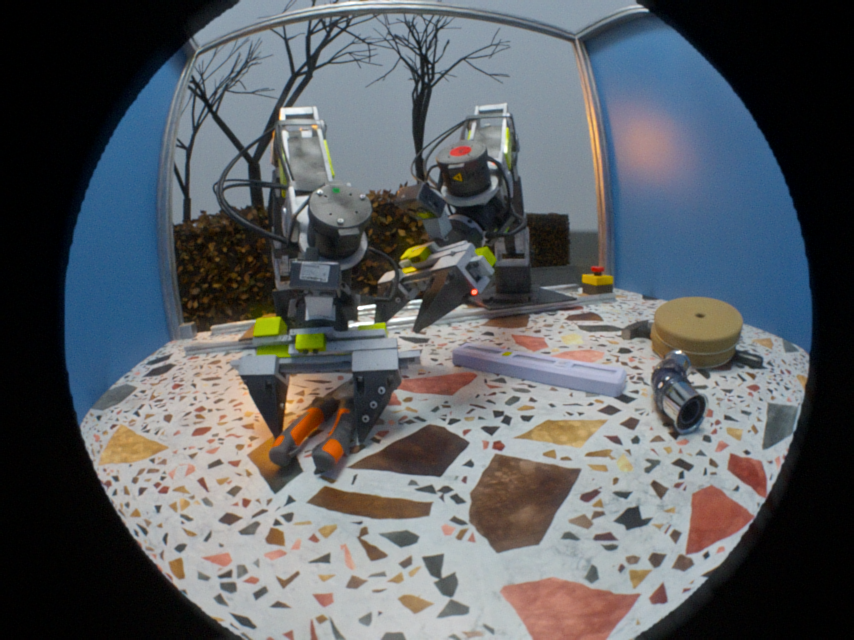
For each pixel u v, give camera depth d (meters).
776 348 0.373
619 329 0.593
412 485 0.247
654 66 0.573
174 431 0.304
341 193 0.308
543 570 0.154
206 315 2.577
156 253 0.650
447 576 0.159
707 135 0.515
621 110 0.787
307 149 0.437
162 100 0.487
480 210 0.422
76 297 0.279
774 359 0.338
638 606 0.100
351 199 0.309
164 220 0.643
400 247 2.890
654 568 0.126
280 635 0.096
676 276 0.749
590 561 0.152
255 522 0.194
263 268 2.591
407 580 0.157
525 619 0.120
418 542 0.189
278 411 0.301
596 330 0.600
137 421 0.308
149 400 0.375
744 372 0.335
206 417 0.346
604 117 0.872
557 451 0.273
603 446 0.268
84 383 0.288
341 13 0.636
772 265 0.421
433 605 0.138
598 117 0.880
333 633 0.111
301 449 0.296
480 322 0.712
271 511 0.209
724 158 0.489
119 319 0.468
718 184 0.539
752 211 0.452
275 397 0.300
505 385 0.414
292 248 0.332
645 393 0.347
